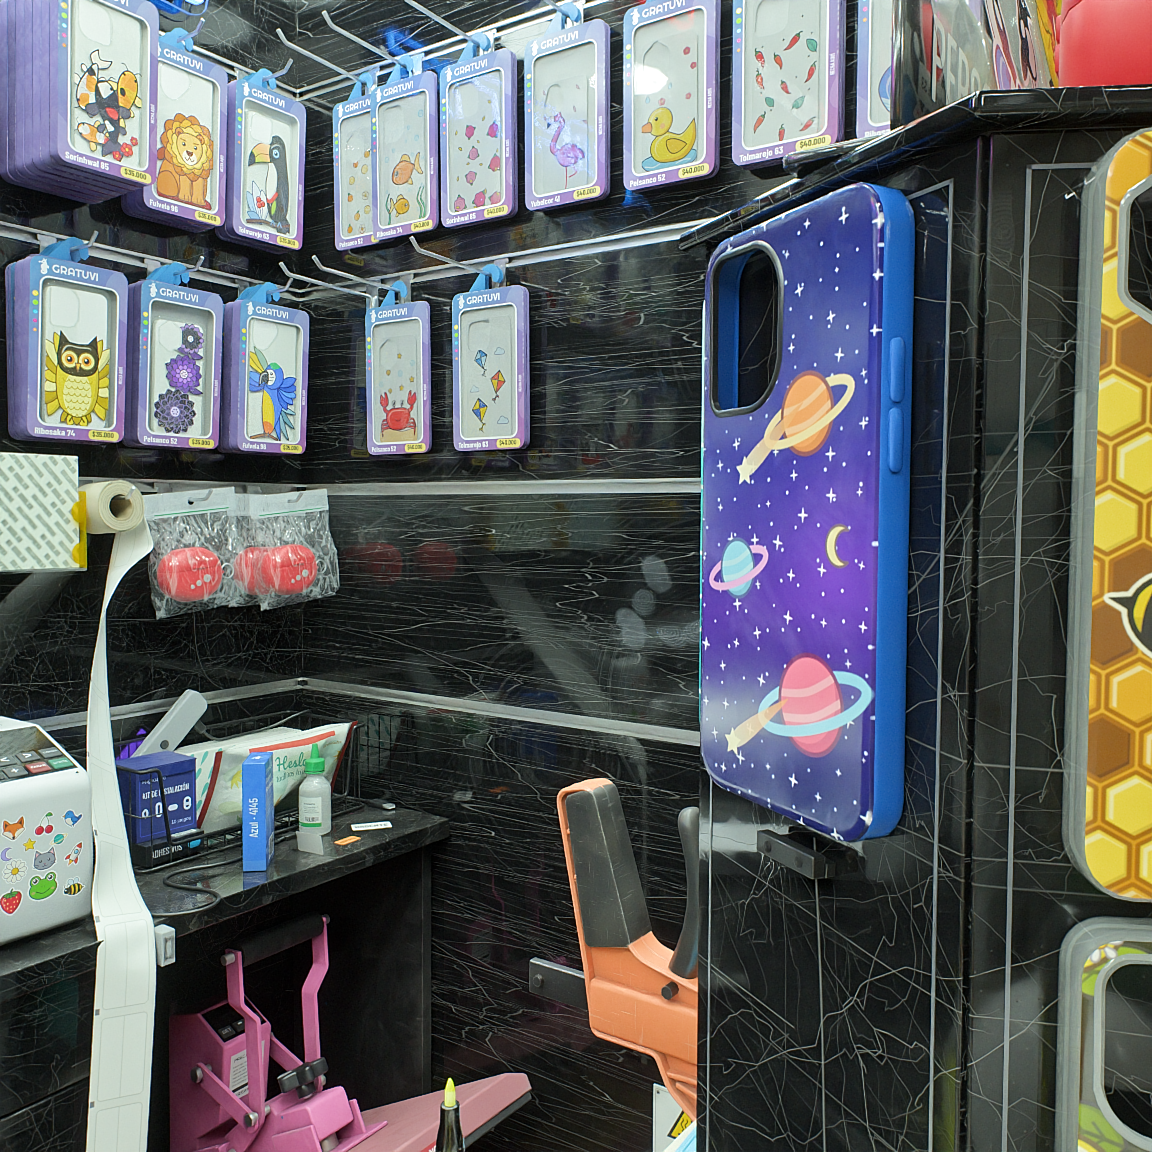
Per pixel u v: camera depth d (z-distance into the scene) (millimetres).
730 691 299
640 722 1247
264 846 1207
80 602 1296
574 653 1298
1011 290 225
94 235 1193
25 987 953
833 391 254
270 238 1450
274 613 1539
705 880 334
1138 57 257
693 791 1210
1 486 1161
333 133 1478
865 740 246
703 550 311
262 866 1207
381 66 1459
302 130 1478
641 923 573
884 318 240
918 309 243
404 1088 1464
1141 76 258
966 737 232
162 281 1320
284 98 1449
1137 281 223
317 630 1563
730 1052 322
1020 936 232
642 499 1234
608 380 1255
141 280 1349
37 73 1139
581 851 576
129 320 1300
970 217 228
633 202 1226
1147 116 218
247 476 1492
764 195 287
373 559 1491
